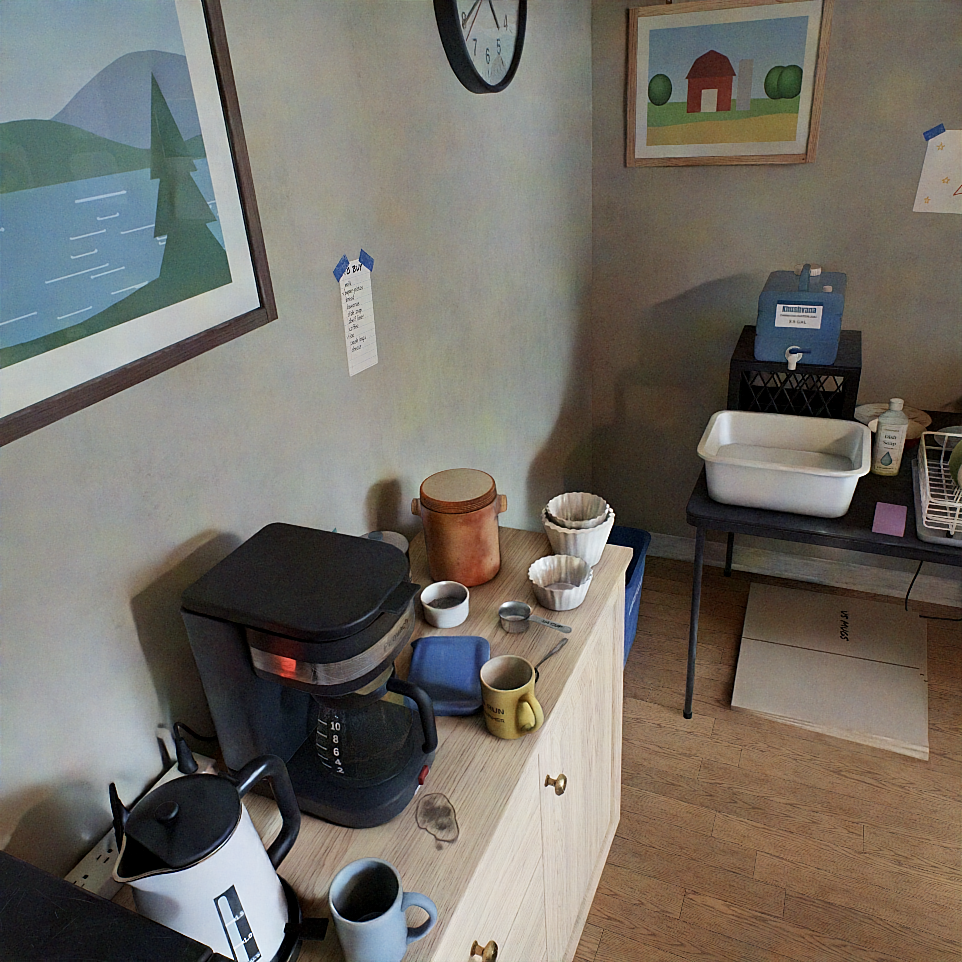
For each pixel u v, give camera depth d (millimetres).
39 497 907
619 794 1928
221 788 855
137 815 831
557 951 1529
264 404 1248
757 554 2970
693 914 1821
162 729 1136
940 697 2366
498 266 2017
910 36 2124
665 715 2377
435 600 1489
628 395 2911
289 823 969
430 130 1612
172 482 1092
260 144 1163
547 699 1254
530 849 1257
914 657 2490
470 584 1530
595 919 1827
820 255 2447
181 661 1153
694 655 2253
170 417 1073
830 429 2127
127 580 1041
